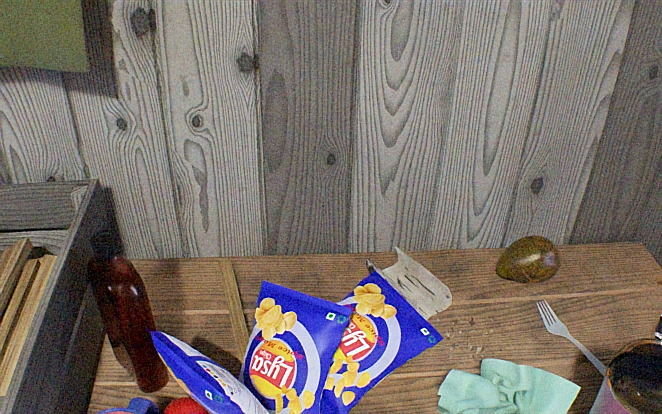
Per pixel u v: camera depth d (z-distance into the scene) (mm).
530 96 760
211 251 885
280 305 618
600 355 706
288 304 615
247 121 758
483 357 709
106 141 759
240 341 709
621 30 704
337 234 881
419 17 686
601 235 921
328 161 803
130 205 824
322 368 577
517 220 889
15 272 663
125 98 724
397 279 829
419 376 690
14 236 768
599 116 783
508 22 694
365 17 683
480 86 747
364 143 789
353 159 811
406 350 615
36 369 493
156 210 832
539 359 704
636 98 768
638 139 810
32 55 598
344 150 794
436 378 683
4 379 538
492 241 911
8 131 735
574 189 859
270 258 873
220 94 731
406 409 645
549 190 857
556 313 774
